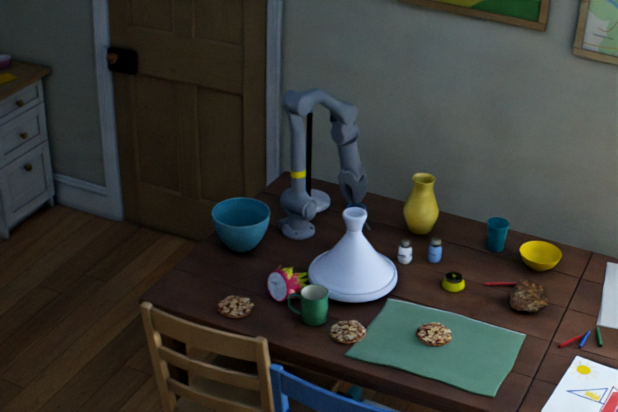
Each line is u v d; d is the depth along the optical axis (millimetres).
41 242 4037
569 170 3429
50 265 3899
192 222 4132
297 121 2734
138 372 3411
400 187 3692
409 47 3359
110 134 4002
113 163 4086
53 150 4181
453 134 3496
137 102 3885
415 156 3596
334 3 3352
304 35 3460
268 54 3541
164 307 2557
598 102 3253
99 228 4193
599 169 3389
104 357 3453
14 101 3786
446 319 2673
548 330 2694
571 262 3014
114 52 3737
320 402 2169
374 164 3672
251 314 2581
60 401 3215
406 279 2819
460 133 3485
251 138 3787
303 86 3581
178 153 3951
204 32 3596
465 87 3378
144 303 2314
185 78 3730
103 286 3825
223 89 3702
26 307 3633
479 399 2409
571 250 3076
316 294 2596
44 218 4206
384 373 2447
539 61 3239
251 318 2566
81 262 3948
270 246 2878
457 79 3371
